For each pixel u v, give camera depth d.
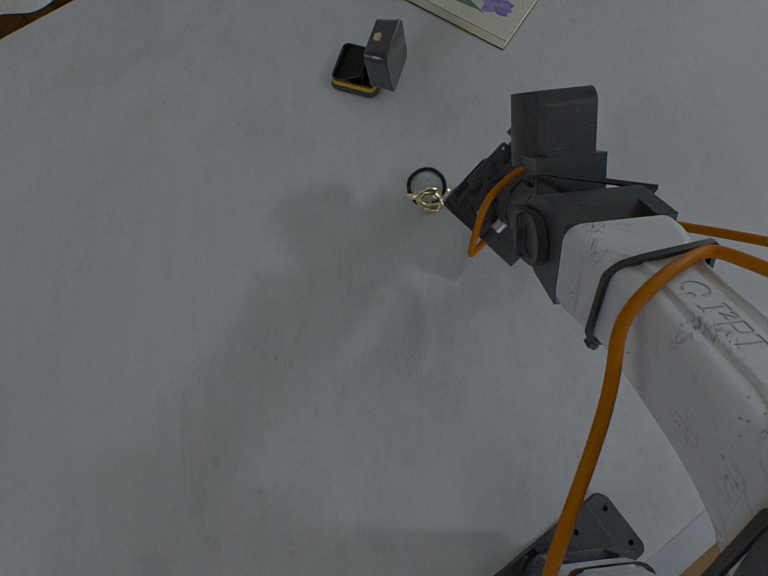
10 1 0.681
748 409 0.171
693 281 0.230
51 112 0.659
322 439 0.549
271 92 0.664
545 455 0.543
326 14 0.695
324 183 0.629
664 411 0.218
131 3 0.703
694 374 0.194
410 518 0.528
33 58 0.681
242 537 0.524
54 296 0.594
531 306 0.585
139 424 0.555
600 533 0.513
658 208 0.290
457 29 0.687
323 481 0.538
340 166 0.635
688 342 0.202
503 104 0.656
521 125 0.363
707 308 0.214
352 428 0.552
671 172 0.628
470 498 0.532
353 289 0.593
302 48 0.681
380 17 0.693
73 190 0.629
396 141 0.643
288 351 0.574
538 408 0.556
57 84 0.670
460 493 0.534
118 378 0.568
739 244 0.603
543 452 0.544
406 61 0.674
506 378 0.564
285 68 0.673
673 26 0.685
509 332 0.578
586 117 0.335
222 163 0.637
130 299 0.592
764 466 0.155
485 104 0.656
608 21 0.688
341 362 0.571
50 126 0.653
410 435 0.549
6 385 0.567
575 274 0.280
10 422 0.557
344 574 0.515
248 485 0.538
